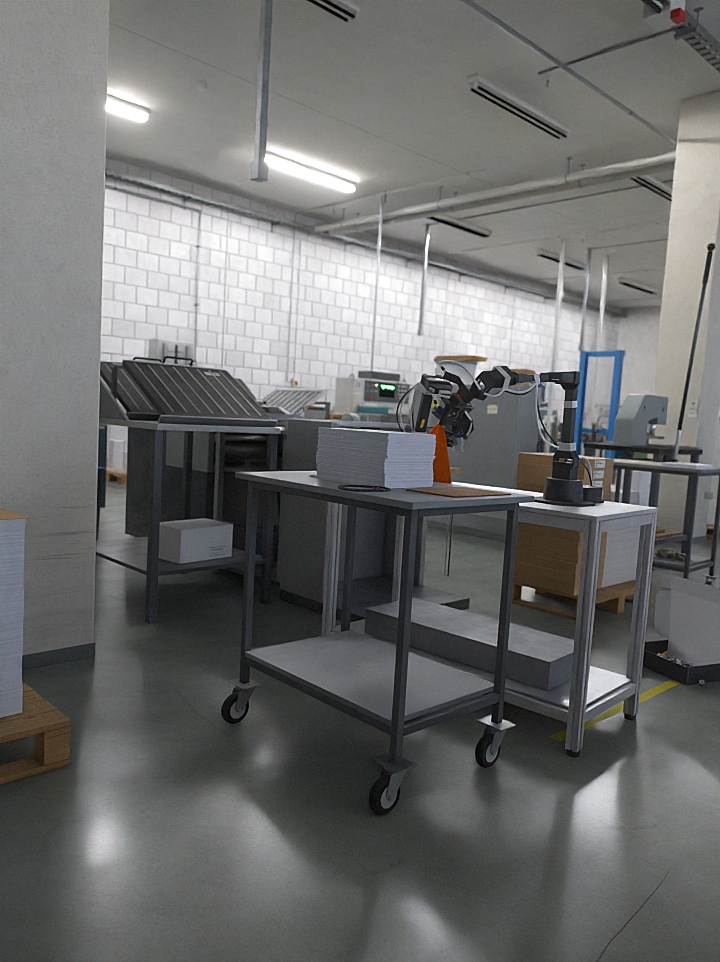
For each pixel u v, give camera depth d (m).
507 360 15.854
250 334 11.286
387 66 6.554
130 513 5.395
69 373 2.809
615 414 9.181
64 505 2.851
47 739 2.058
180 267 10.367
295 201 10.975
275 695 2.710
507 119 7.548
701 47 5.663
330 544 3.035
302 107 7.550
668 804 2.086
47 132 2.662
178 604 3.855
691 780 2.238
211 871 1.666
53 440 2.795
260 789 2.036
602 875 1.737
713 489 7.433
